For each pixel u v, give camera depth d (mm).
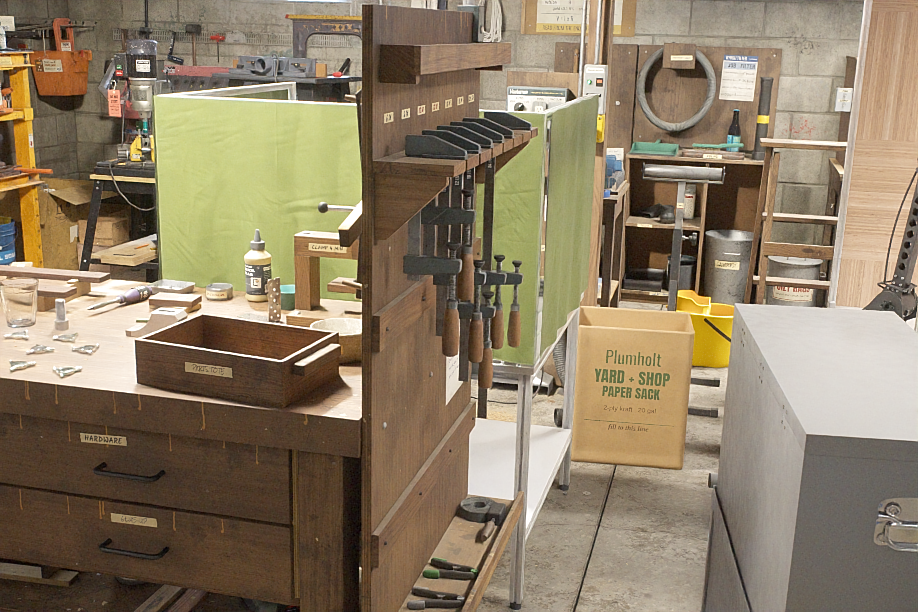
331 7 6559
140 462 1996
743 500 1592
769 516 1390
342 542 1935
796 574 1253
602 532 3335
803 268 5594
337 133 2646
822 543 1239
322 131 2650
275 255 2767
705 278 6153
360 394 1919
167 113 2746
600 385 3788
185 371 1899
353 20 6497
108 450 2007
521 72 4361
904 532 1224
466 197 1836
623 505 3529
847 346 1550
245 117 2695
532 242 2578
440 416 2265
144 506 2021
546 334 2786
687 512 3490
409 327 1973
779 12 5925
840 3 5839
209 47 6828
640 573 3089
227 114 2708
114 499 2048
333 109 2631
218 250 2820
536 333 2666
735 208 6240
